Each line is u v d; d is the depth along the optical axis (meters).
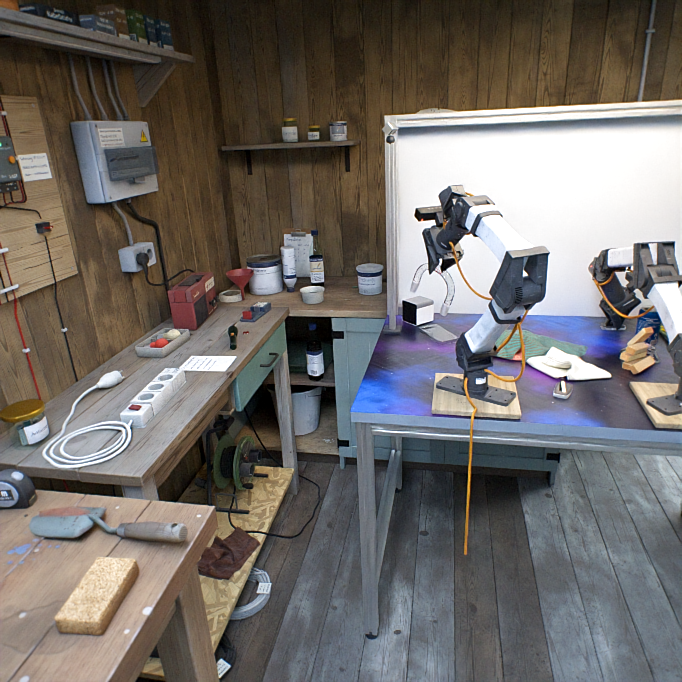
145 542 0.868
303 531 2.128
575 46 2.137
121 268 1.749
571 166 1.752
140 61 1.718
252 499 2.111
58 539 0.884
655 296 1.384
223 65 2.410
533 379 1.479
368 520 1.493
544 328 1.833
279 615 1.765
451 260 1.419
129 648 0.694
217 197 2.459
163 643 0.953
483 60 2.215
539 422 1.269
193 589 0.946
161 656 0.968
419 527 2.120
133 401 1.307
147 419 1.281
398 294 2.026
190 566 0.857
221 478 2.069
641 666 1.547
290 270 2.383
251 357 1.693
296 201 2.582
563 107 1.659
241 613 1.741
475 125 1.764
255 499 2.110
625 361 1.521
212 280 2.035
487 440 1.322
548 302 1.933
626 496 2.236
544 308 1.945
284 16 2.290
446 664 1.579
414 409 1.354
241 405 1.627
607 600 1.762
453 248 1.367
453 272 1.962
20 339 1.342
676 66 2.101
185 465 2.225
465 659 1.591
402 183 1.880
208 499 2.049
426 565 1.936
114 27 1.499
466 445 2.315
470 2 2.147
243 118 2.481
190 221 2.208
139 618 0.731
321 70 2.343
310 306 2.241
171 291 1.823
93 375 1.564
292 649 1.647
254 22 2.320
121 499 0.974
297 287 2.519
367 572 1.577
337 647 1.646
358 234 2.586
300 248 2.641
